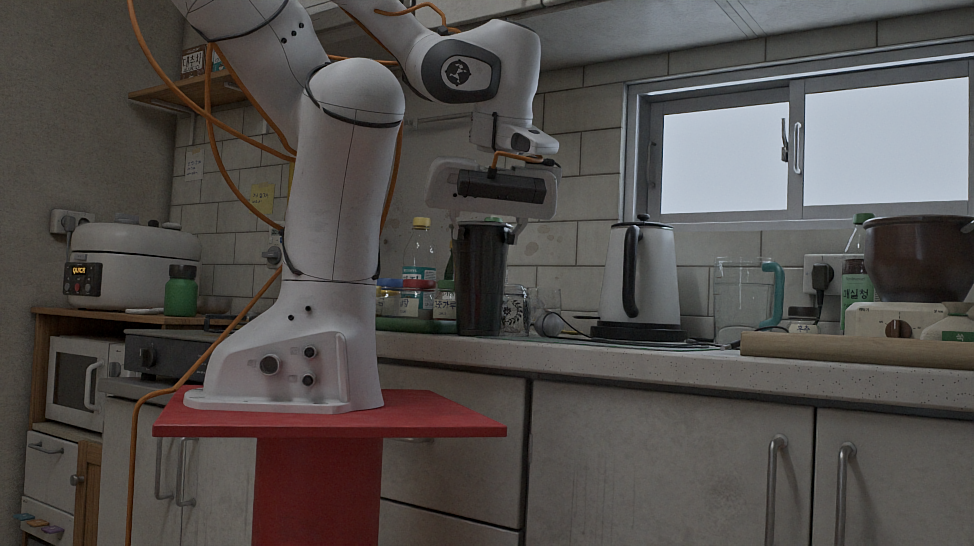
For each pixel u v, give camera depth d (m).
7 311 2.185
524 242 1.772
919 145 1.375
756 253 1.468
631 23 1.453
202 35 0.837
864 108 1.434
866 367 0.812
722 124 1.631
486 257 1.175
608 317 1.421
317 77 0.819
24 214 2.222
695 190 1.656
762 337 0.919
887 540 0.804
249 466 1.402
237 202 2.389
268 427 0.713
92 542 1.947
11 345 2.195
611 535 0.986
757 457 0.888
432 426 0.762
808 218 1.471
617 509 0.984
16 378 2.207
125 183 2.481
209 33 0.837
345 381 0.830
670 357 0.937
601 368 0.989
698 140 1.659
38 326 2.222
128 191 2.490
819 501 0.846
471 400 1.127
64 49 2.309
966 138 1.333
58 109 2.298
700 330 1.509
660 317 1.391
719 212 1.613
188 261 2.214
